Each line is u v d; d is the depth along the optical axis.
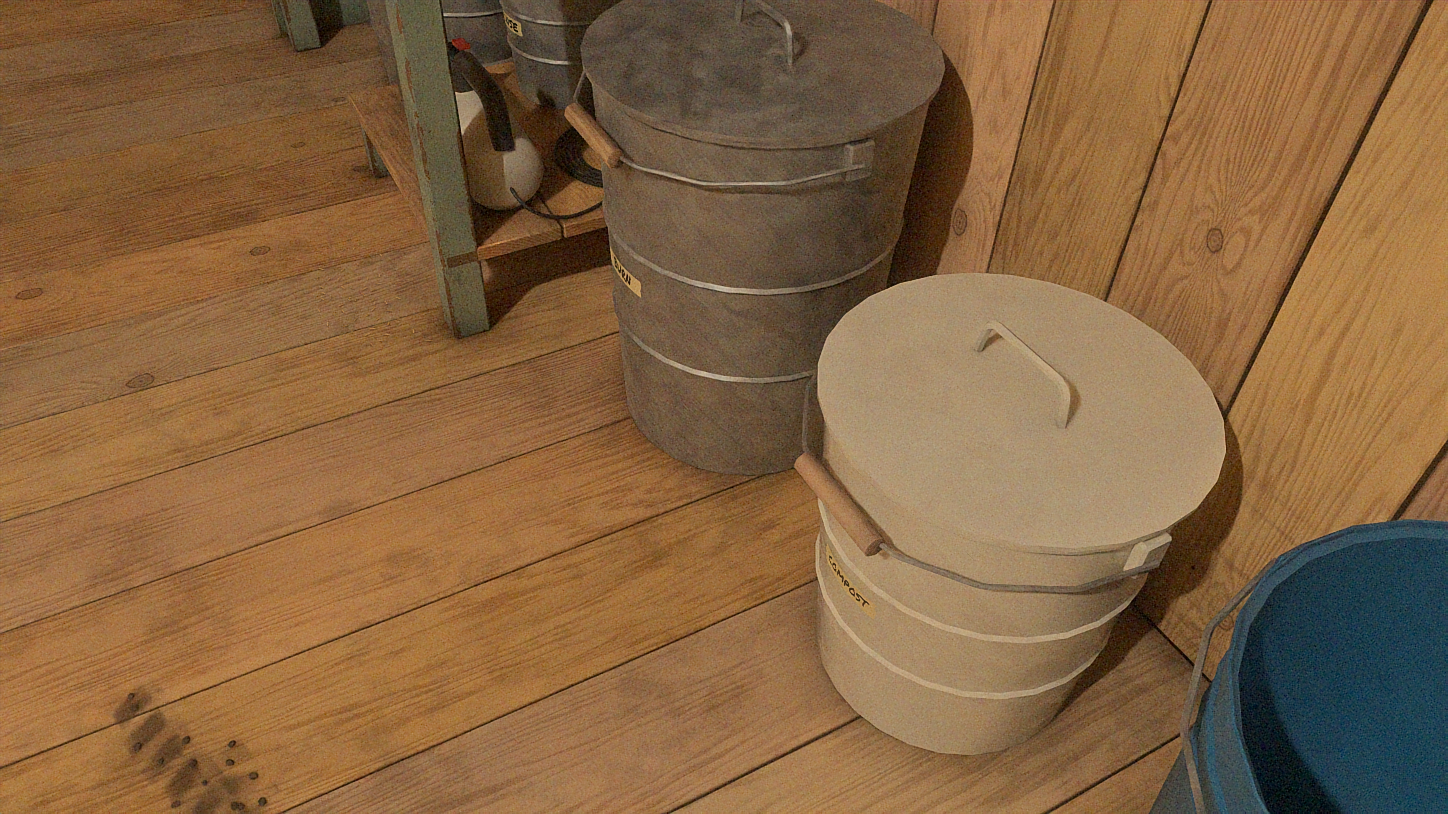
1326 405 0.745
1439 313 0.654
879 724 0.881
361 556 1.006
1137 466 0.695
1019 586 0.669
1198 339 0.828
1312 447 0.766
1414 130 0.634
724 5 0.968
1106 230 0.880
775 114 0.824
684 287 0.934
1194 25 0.746
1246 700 0.663
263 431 1.123
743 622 0.964
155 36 1.801
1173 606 0.946
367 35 1.830
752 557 1.020
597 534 1.035
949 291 0.831
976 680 0.783
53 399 1.148
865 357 0.768
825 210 0.869
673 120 0.817
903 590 0.741
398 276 1.329
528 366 1.213
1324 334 0.729
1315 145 0.693
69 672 0.905
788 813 0.834
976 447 0.701
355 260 1.353
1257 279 0.764
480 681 0.912
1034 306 0.818
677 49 0.898
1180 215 0.807
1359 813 0.739
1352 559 0.589
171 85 1.675
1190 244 0.807
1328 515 0.772
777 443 1.066
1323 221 0.713
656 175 0.866
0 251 1.341
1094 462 0.695
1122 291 0.884
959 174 1.026
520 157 1.177
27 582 0.972
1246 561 0.855
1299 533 0.800
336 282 1.316
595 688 0.910
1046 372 0.711
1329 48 0.664
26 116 1.590
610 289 1.323
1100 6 0.814
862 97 0.849
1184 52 0.760
